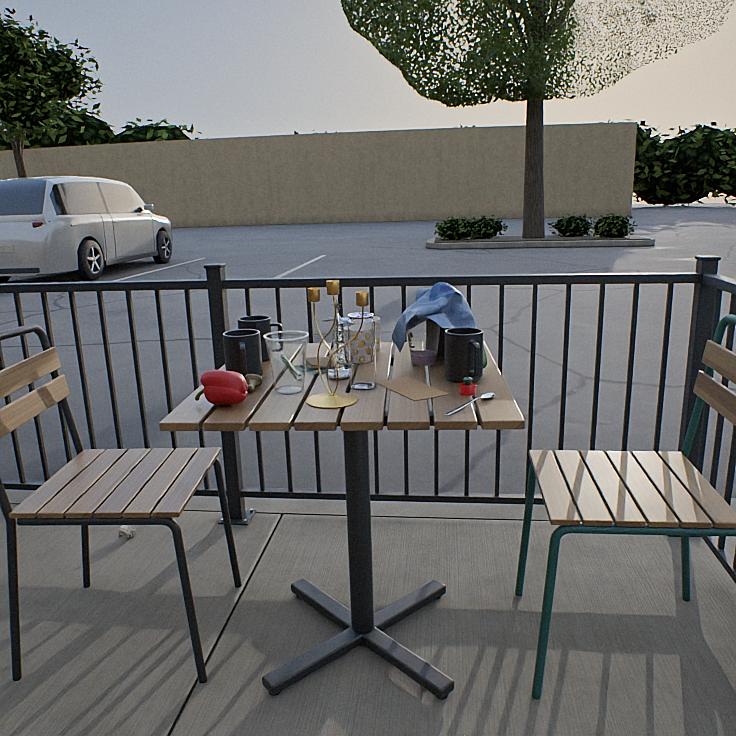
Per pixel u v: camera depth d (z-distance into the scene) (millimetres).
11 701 1502
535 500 2223
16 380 1563
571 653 1622
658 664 1569
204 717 1450
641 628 1705
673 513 1392
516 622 1752
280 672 1532
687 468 1599
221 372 1278
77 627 1776
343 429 1192
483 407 1244
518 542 2162
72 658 1651
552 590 1410
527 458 2196
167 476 1649
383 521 2335
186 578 1494
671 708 1429
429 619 1778
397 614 1742
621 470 1602
